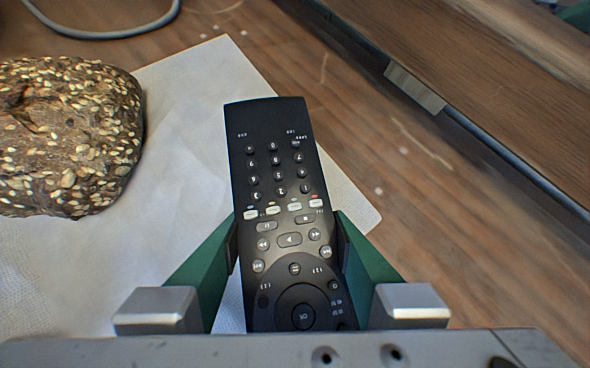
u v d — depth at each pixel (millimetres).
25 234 128
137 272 126
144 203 139
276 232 114
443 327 61
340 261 110
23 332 112
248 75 181
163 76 174
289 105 142
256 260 107
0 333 111
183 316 58
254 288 105
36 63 124
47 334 113
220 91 174
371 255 88
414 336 50
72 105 119
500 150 189
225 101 171
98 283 122
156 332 57
